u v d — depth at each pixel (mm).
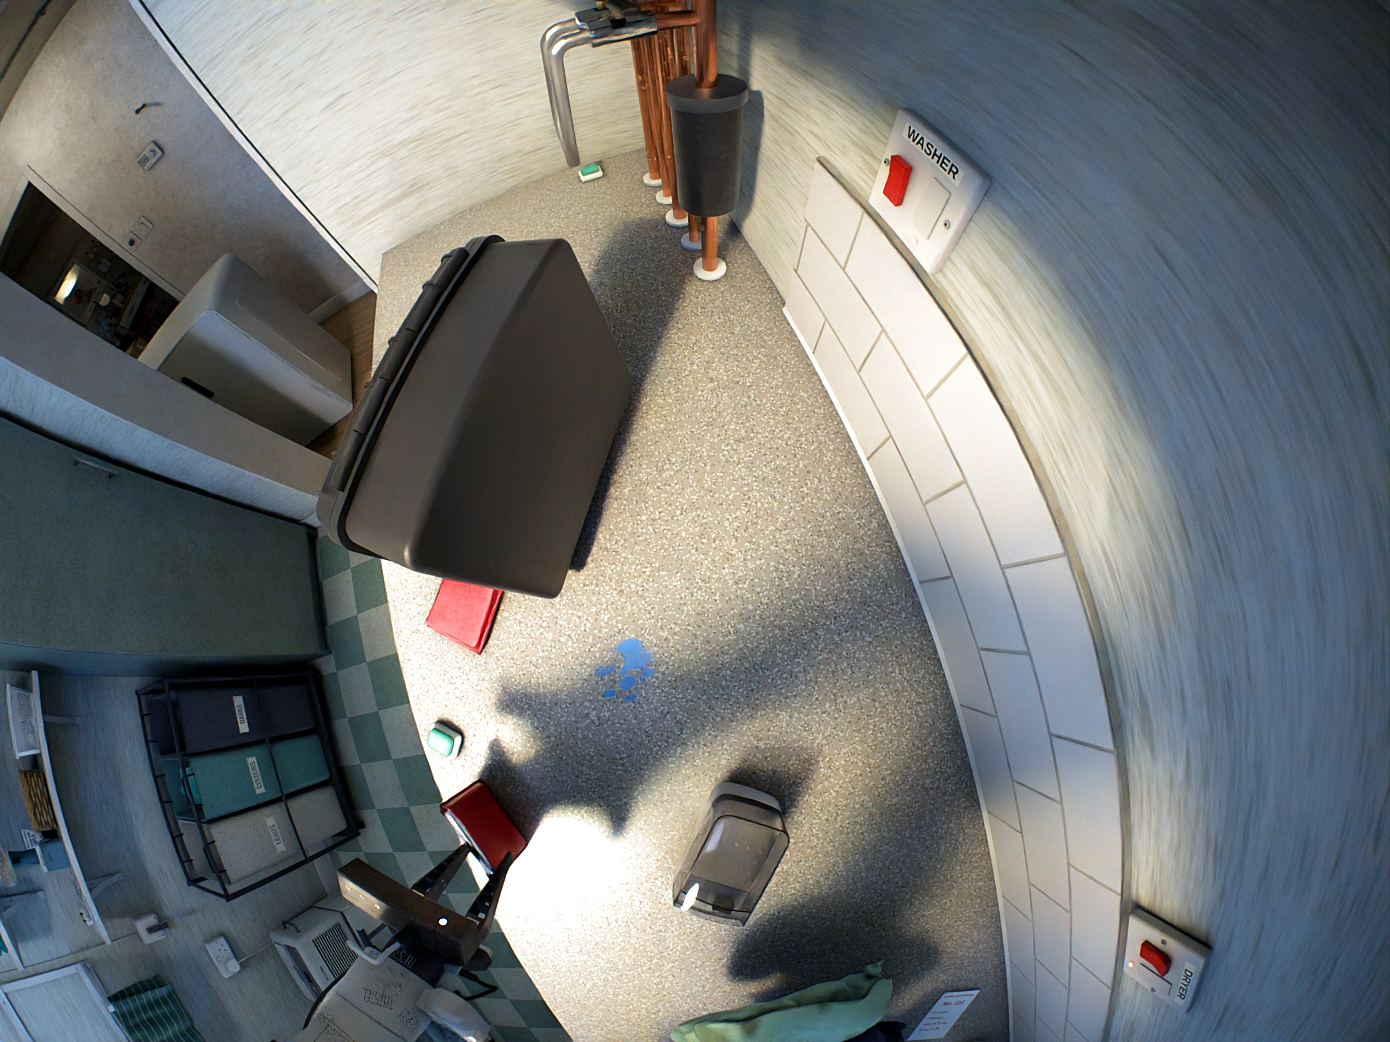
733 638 417
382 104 365
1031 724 260
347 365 1572
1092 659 189
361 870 199
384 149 439
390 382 233
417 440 222
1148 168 71
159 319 1997
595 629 425
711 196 372
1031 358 193
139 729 553
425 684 418
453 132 474
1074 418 176
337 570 1408
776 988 309
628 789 385
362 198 500
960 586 335
